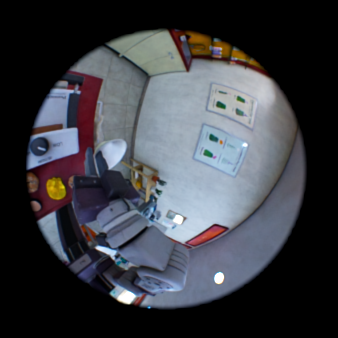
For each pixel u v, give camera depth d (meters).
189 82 0.678
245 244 0.473
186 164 1.179
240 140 0.681
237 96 0.458
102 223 0.055
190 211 1.422
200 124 0.895
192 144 1.044
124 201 0.083
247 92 0.343
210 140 0.899
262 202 0.622
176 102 0.911
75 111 0.063
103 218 0.058
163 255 0.052
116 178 0.090
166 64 0.486
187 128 0.997
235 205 0.938
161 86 0.874
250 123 0.518
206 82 0.575
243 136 0.647
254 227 0.532
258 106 0.342
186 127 0.998
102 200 0.066
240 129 0.640
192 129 0.971
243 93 0.384
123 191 0.091
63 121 0.081
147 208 1.444
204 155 1.003
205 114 0.810
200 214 1.334
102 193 0.073
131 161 1.724
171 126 1.089
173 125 1.070
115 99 0.735
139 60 0.375
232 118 0.638
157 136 1.248
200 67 0.460
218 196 1.068
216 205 1.123
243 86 0.328
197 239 1.628
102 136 0.355
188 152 1.108
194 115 0.884
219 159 0.915
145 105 1.138
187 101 0.839
